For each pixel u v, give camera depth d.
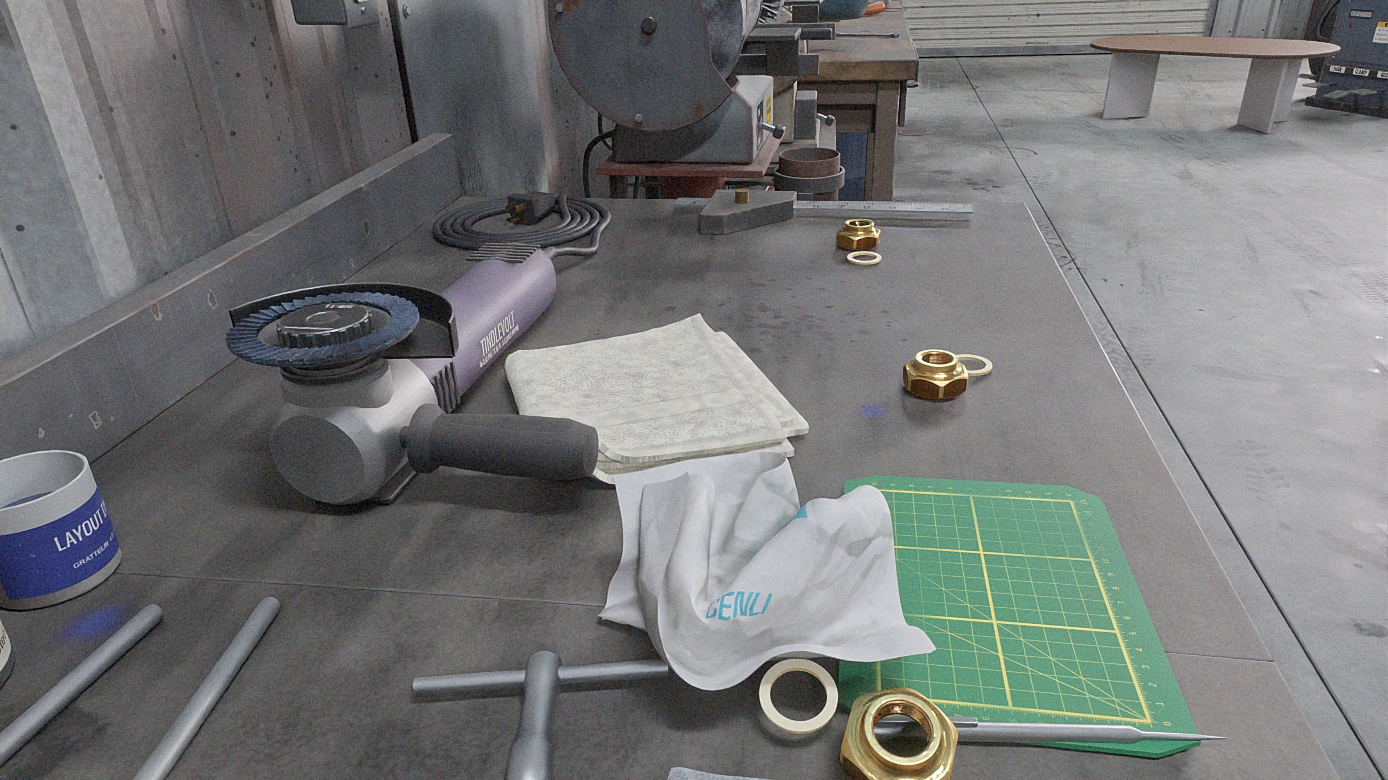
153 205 0.726
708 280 0.819
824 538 0.378
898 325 0.719
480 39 1.246
